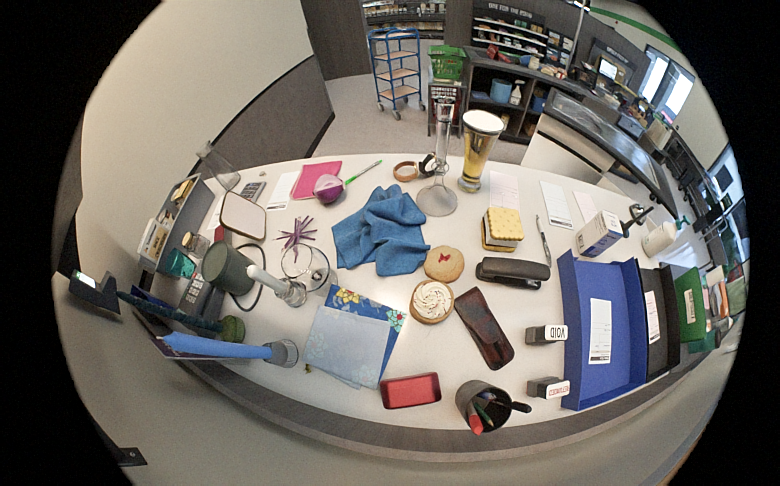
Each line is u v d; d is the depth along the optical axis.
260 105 1.085
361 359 0.348
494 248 0.411
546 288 0.377
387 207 0.411
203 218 0.553
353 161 0.562
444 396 0.319
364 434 0.246
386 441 0.232
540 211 0.452
